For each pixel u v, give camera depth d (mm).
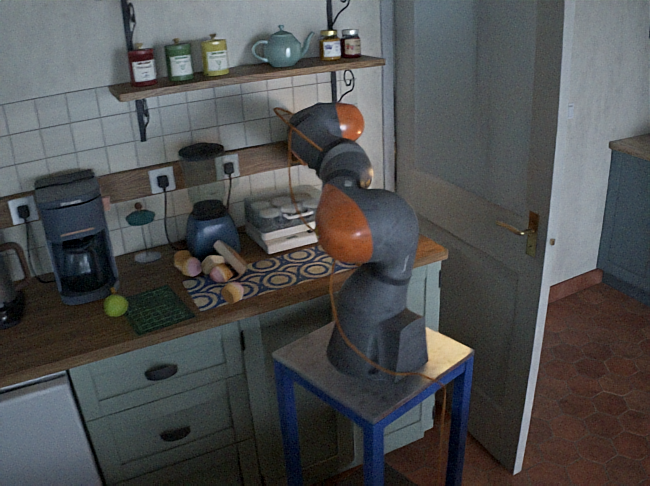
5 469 1507
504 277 2044
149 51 1775
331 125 1641
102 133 1938
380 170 2521
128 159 2010
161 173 2040
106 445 1708
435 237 2395
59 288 1806
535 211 1822
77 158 1927
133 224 1923
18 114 1788
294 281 1874
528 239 1874
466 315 2311
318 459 2150
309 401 2025
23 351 1571
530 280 1914
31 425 1501
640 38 3004
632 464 2212
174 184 2077
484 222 2074
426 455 2371
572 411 2538
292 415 1668
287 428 1672
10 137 1801
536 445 2370
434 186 2312
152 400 1728
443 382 1495
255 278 1904
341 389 1437
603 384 2686
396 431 2281
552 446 2355
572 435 2402
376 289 1422
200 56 2008
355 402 1390
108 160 1979
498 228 2010
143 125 1989
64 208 1663
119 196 2009
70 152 1910
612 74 2990
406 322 1414
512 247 1964
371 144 2455
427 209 2396
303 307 1861
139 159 2028
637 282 3235
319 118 1637
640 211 3120
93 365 1601
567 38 1555
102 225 1758
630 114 3173
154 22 1894
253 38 2070
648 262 3135
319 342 1625
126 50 1886
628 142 3129
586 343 2998
